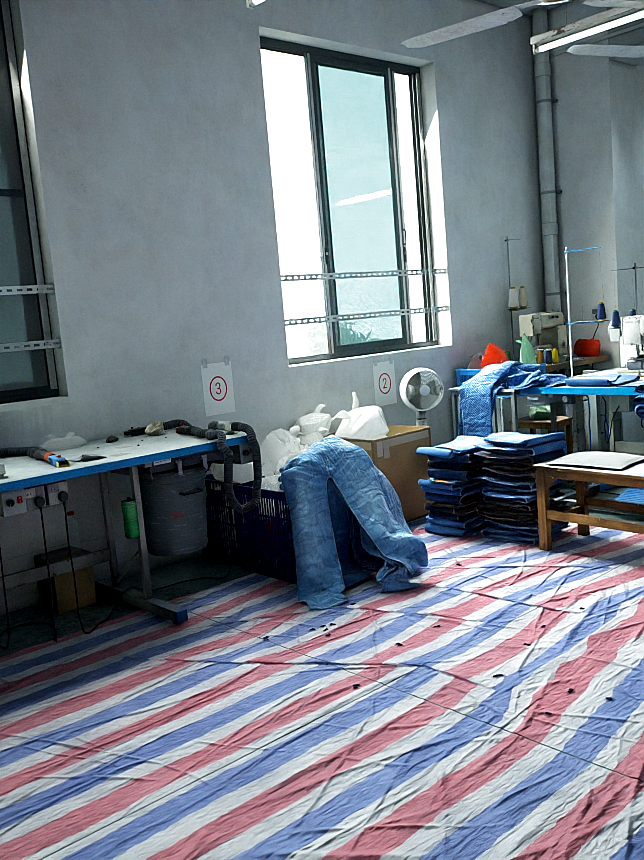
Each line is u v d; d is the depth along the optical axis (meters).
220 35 4.741
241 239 4.897
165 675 3.170
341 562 4.095
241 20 4.831
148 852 2.106
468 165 6.238
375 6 5.534
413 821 2.140
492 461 4.618
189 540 3.989
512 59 6.537
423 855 2.001
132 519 3.781
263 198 4.991
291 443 4.814
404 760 2.428
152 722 2.800
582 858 1.945
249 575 4.332
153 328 4.536
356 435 4.947
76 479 4.279
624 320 4.795
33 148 4.102
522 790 2.231
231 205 4.840
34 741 2.737
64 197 4.172
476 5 6.220
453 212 6.147
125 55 4.358
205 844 2.116
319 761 2.459
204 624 3.676
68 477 3.401
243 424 3.989
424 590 3.876
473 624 3.411
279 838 2.117
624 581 3.767
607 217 6.451
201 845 2.115
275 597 3.954
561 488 5.690
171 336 4.613
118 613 3.923
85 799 2.372
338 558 3.984
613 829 2.040
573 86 6.496
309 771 2.413
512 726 2.573
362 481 4.070
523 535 4.568
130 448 3.884
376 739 2.566
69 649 3.522
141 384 4.503
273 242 5.055
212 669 3.192
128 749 2.634
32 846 2.173
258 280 4.992
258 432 5.041
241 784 2.380
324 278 5.355
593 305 6.649
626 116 6.458
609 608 3.460
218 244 4.792
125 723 2.812
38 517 4.154
